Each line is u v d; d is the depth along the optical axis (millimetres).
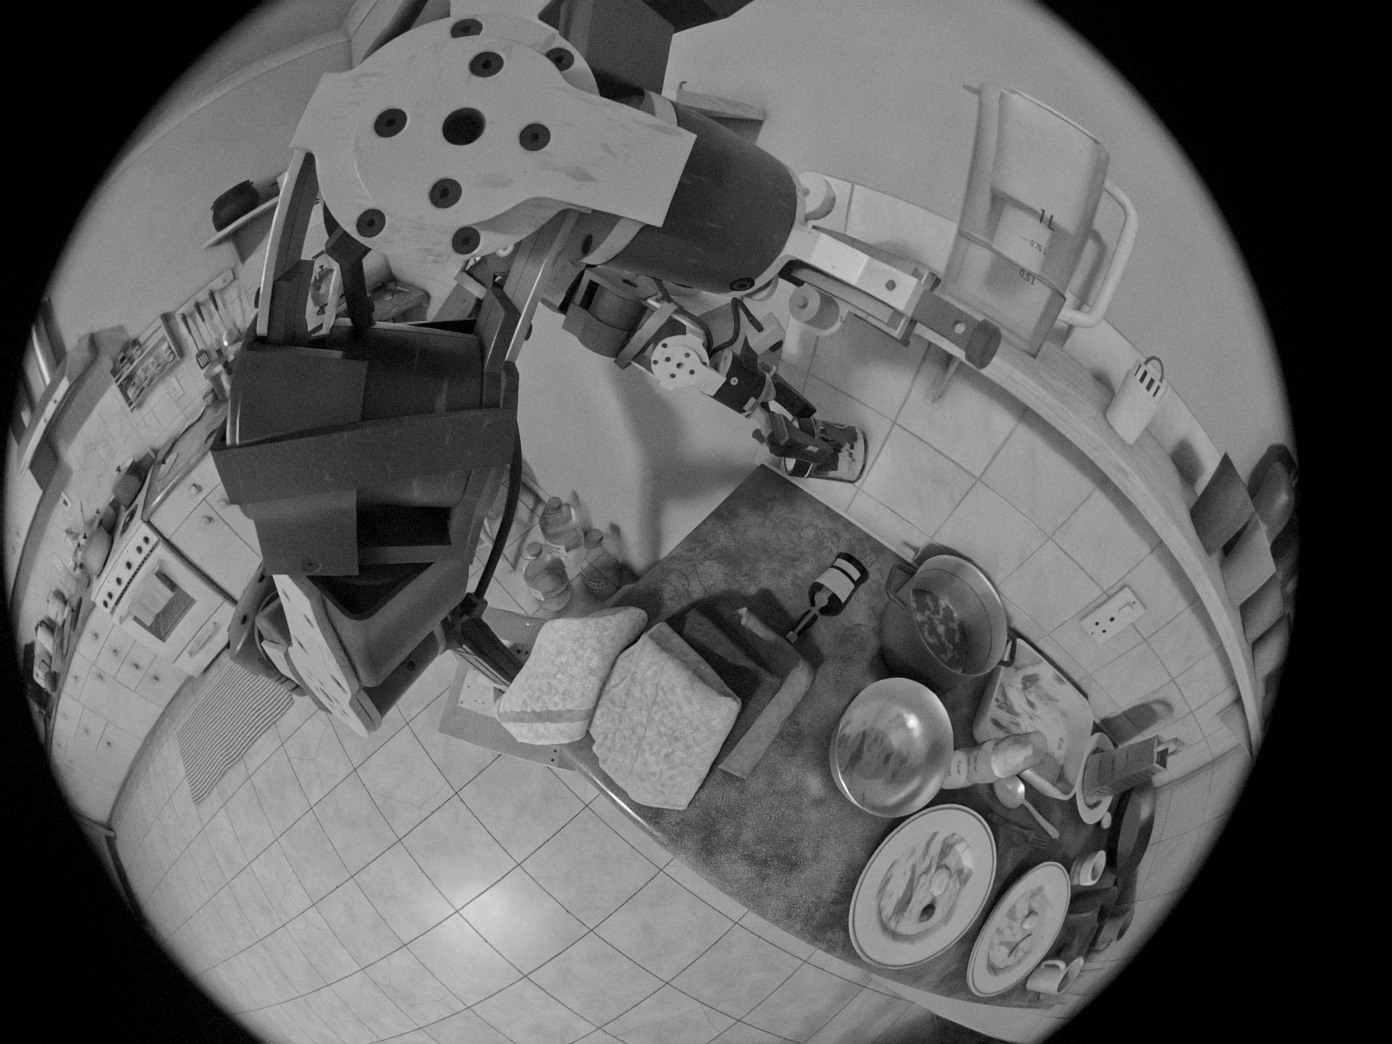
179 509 860
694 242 88
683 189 73
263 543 78
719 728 389
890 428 521
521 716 471
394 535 113
